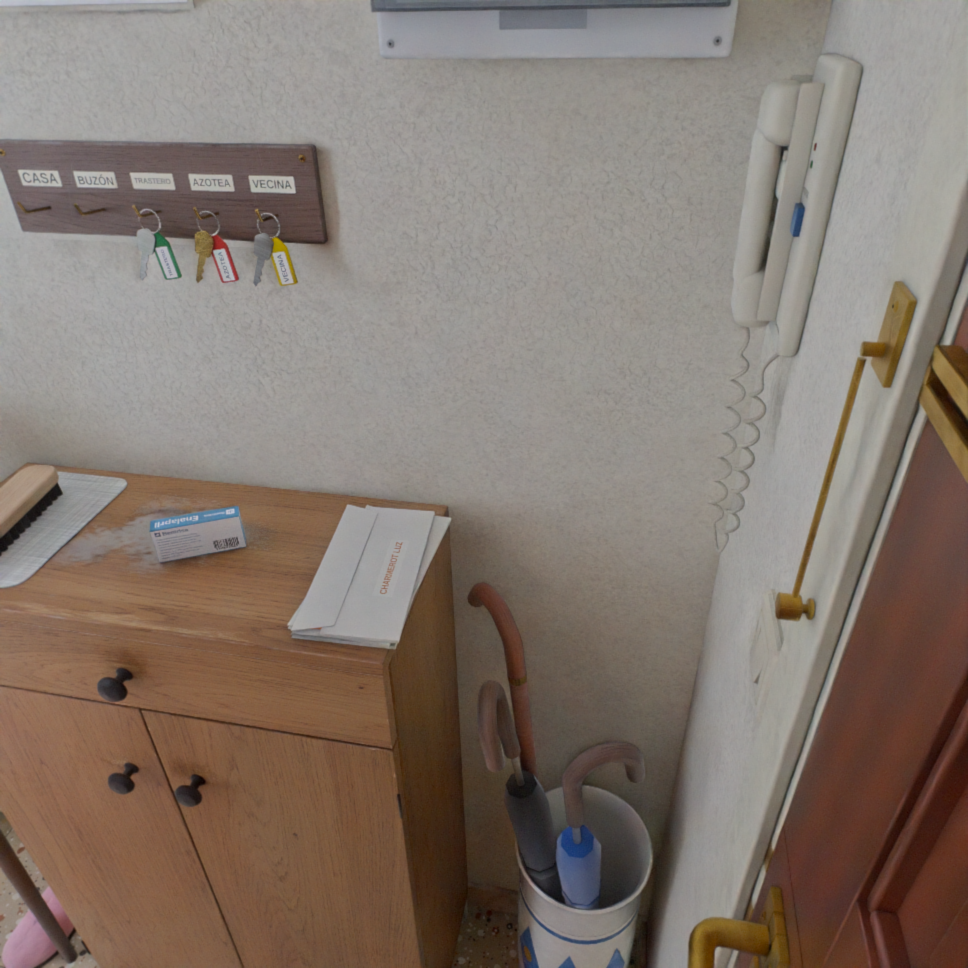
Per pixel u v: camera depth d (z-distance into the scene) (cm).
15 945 144.7
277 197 80.6
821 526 46.3
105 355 98.3
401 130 75.7
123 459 107.7
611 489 94.0
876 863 36.1
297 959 118.8
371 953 112.4
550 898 108.4
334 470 101.2
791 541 58.8
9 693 93.2
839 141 53.6
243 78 76.0
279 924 113.3
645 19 61.3
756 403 80.6
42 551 91.7
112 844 109.9
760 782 55.9
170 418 101.9
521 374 87.8
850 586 42.2
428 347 88.3
